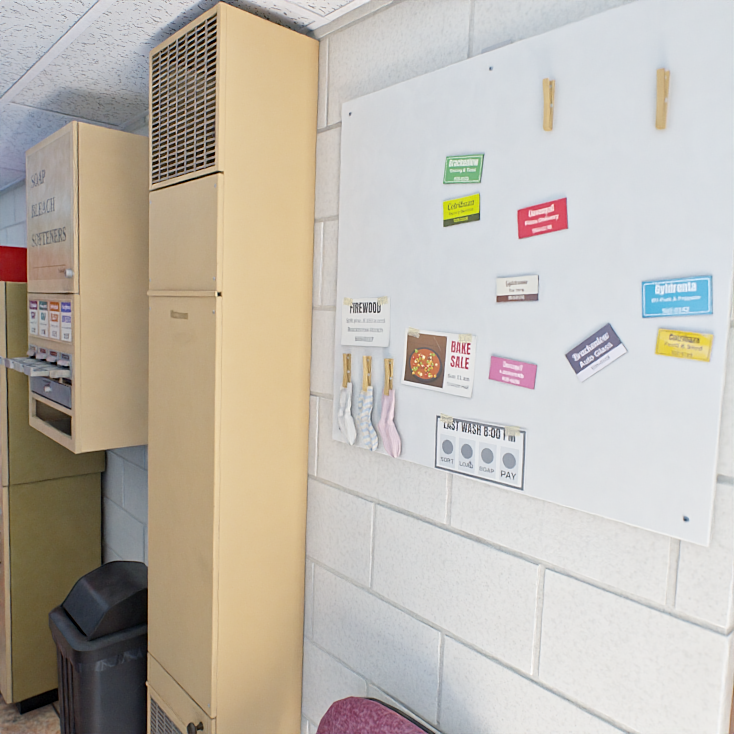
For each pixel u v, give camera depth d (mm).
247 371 1340
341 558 1399
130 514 2347
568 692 982
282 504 1436
